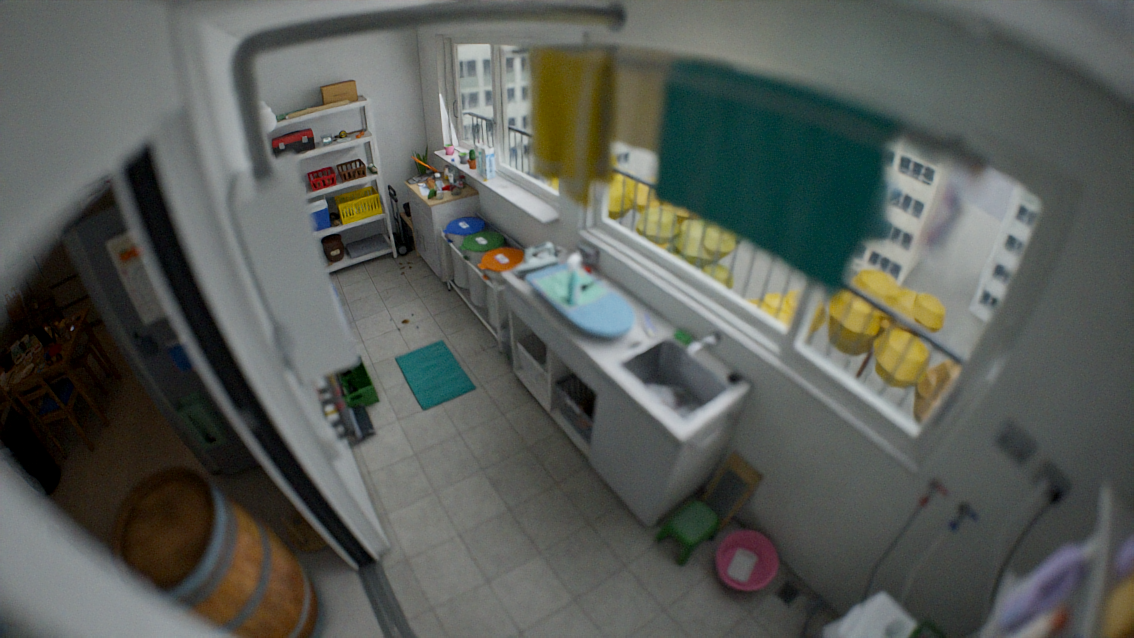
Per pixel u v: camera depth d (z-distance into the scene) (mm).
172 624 253
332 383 1683
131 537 939
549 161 1329
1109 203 376
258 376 1120
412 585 1770
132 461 2089
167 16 546
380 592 1721
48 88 172
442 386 2869
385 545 1877
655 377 2065
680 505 2127
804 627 1407
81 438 2124
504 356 2981
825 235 754
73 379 1974
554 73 1163
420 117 4053
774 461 1702
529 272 2390
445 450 2454
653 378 2060
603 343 1944
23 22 109
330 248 3893
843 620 1027
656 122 1338
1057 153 490
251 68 1020
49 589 117
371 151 3901
